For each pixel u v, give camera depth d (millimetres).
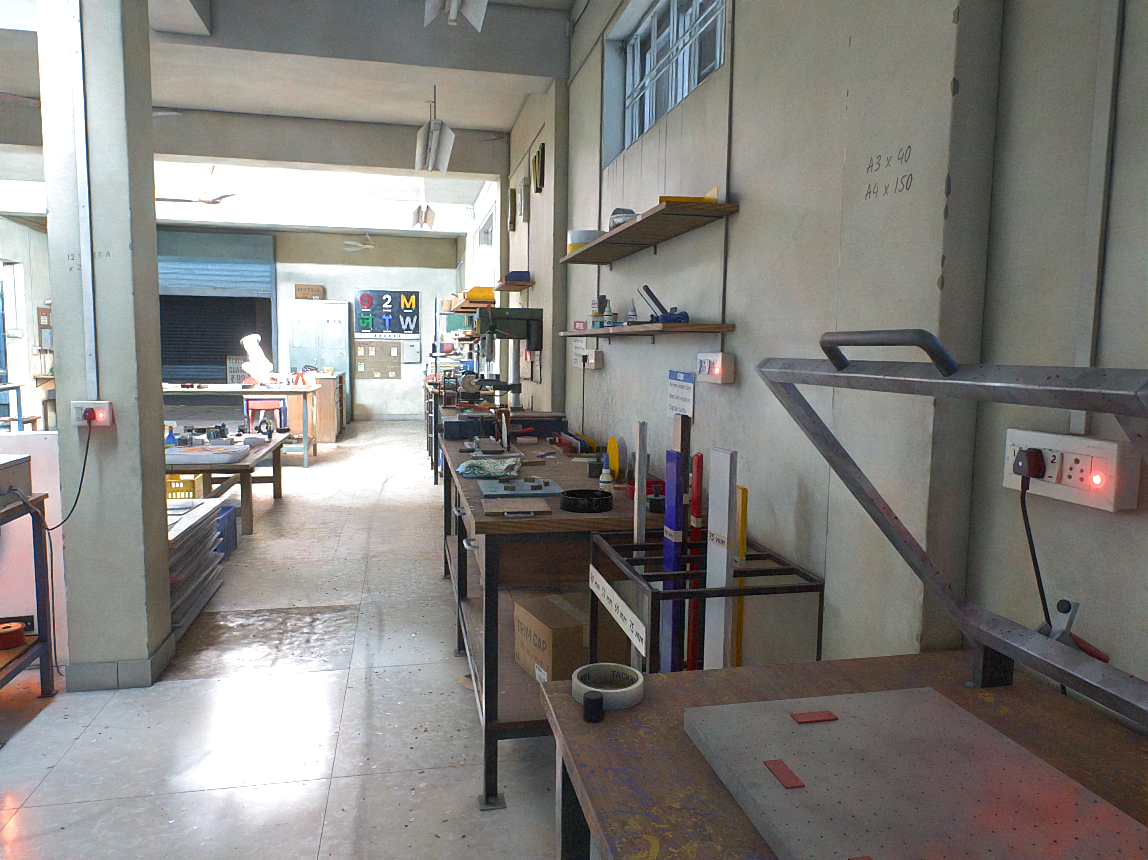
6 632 2669
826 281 1705
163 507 3084
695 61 2754
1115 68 1004
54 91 2648
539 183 5017
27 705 2732
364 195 9605
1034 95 1141
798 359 894
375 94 5738
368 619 3642
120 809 2133
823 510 1724
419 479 7495
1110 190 1020
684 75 3129
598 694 963
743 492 1745
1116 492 973
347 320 12587
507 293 6835
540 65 4270
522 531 2085
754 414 2060
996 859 668
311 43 4018
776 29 1925
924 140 1257
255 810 2137
